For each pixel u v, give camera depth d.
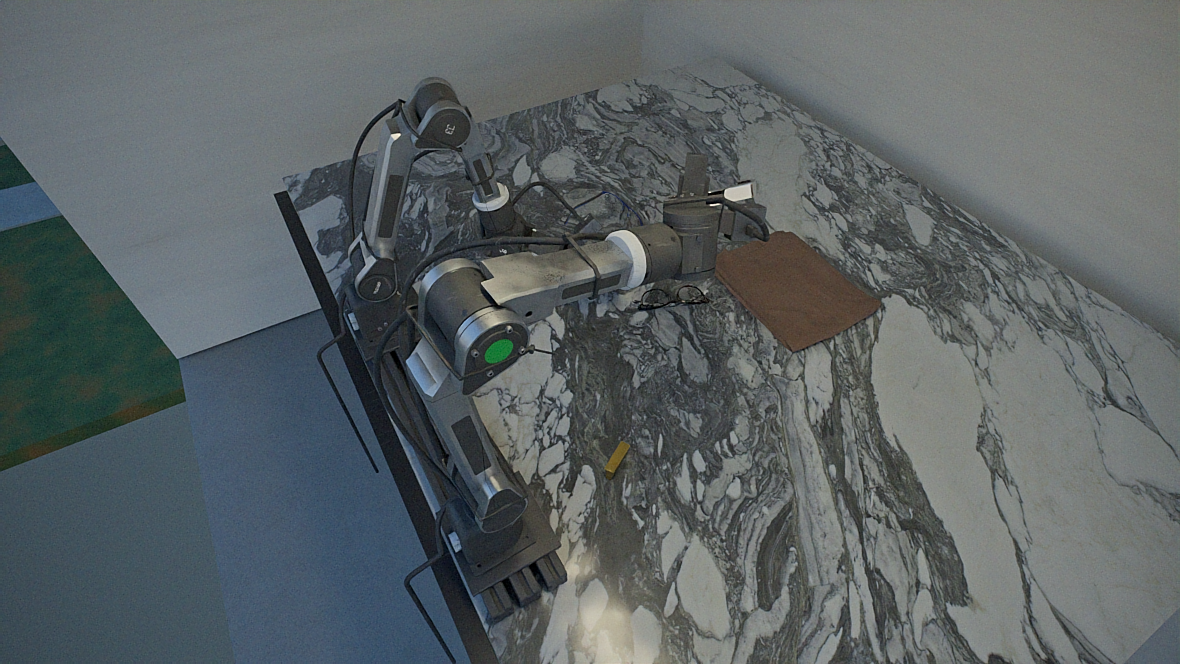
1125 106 1.122
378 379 0.666
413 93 0.848
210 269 2.037
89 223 1.761
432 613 1.639
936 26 1.360
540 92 2.241
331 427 2.022
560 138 1.544
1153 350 1.095
